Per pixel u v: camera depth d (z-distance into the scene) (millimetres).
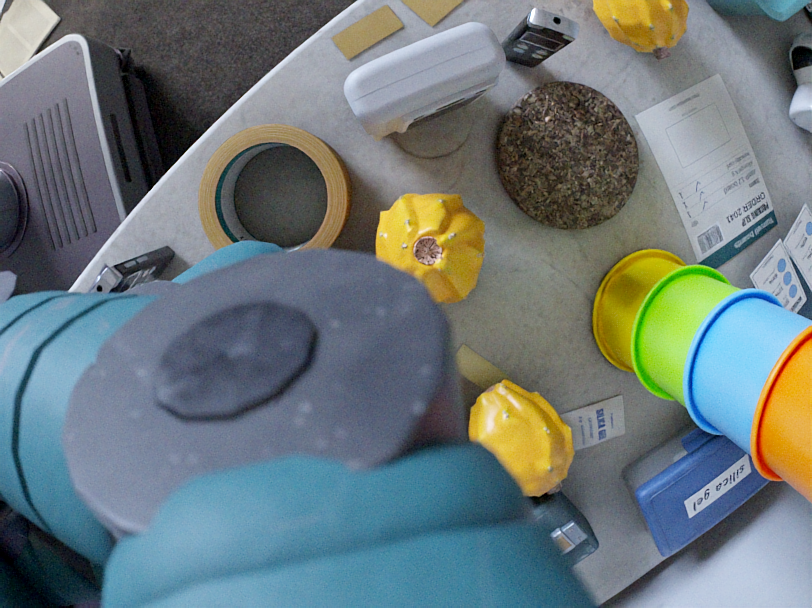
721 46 342
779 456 176
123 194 829
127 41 1007
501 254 385
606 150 353
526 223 380
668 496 382
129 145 883
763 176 368
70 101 774
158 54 1019
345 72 354
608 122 348
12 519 64
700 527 393
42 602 64
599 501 437
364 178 372
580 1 339
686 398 259
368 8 342
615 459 427
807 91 307
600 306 389
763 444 190
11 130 780
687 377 256
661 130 361
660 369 297
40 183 808
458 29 236
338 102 359
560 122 349
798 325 196
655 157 367
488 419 365
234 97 1049
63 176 807
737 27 337
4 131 780
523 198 361
